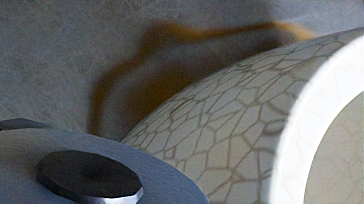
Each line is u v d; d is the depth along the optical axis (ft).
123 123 0.603
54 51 0.608
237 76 0.402
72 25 0.627
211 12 0.698
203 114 0.381
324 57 0.357
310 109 0.348
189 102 0.412
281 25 0.725
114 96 0.611
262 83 0.367
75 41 0.621
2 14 0.604
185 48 0.665
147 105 0.618
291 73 0.356
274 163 0.312
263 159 0.315
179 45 0.664
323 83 0.360
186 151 0.362
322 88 0.358
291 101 0.334
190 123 0.383
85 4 0.643
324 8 0.764
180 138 0.377
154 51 0.650
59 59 0.606
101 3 0.650
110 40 0.636
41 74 0.593
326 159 0.610
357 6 0.787
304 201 0.606
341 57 0.359
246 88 0.374
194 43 0.672
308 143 0.338
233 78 0.403
